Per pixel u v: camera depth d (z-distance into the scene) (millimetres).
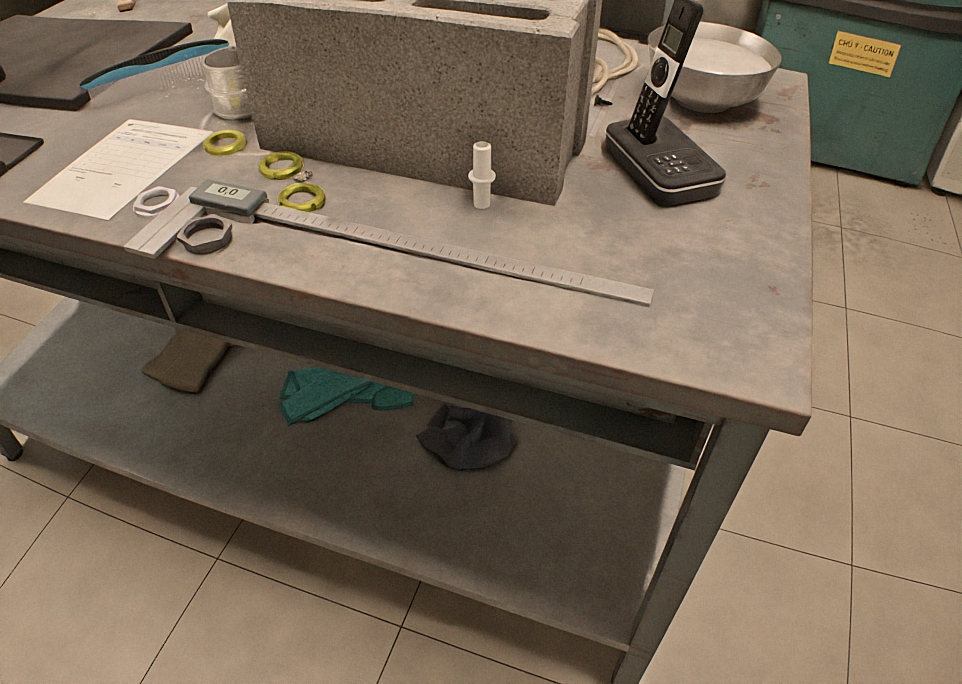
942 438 1524
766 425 582
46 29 1172
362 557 1132
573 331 628
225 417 1324
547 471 1234
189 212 745
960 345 1735
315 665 1193
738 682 1166
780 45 2080
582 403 801
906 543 1342
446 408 1332
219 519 1395
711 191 765
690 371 592
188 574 1310
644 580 1091
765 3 2138
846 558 1325
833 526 1376
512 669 1188
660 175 755
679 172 758
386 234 720
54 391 1372
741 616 1250
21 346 1464
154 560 1330
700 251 710
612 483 1216
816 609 1254
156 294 940
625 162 808
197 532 1374
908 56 1947
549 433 1293
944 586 1271
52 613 1243
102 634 1220
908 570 1300
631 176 810
